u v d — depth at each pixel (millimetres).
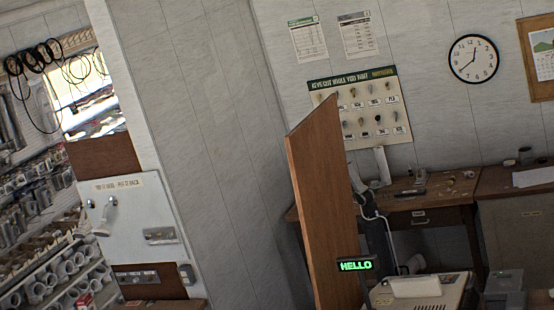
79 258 4996
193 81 3689
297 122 4551
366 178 4502
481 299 2586
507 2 3710
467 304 2552
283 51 4393
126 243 3625
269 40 4403
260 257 4089
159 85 3415
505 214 3744
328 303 2566
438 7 3883
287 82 4468
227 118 3953
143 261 3624
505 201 3707
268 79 4464
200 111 3714
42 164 4976
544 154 3952
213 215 3702
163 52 3477
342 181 2732
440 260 4509
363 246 4712
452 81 4018
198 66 3750
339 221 2691
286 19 4299
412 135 4252
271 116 4436
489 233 3819
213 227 3687
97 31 3194
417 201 3926
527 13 3687
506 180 3820
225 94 3966
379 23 4065
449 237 4418
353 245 2835
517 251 3797
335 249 2644
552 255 3718
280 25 4332
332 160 2638
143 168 3399
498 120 3992
